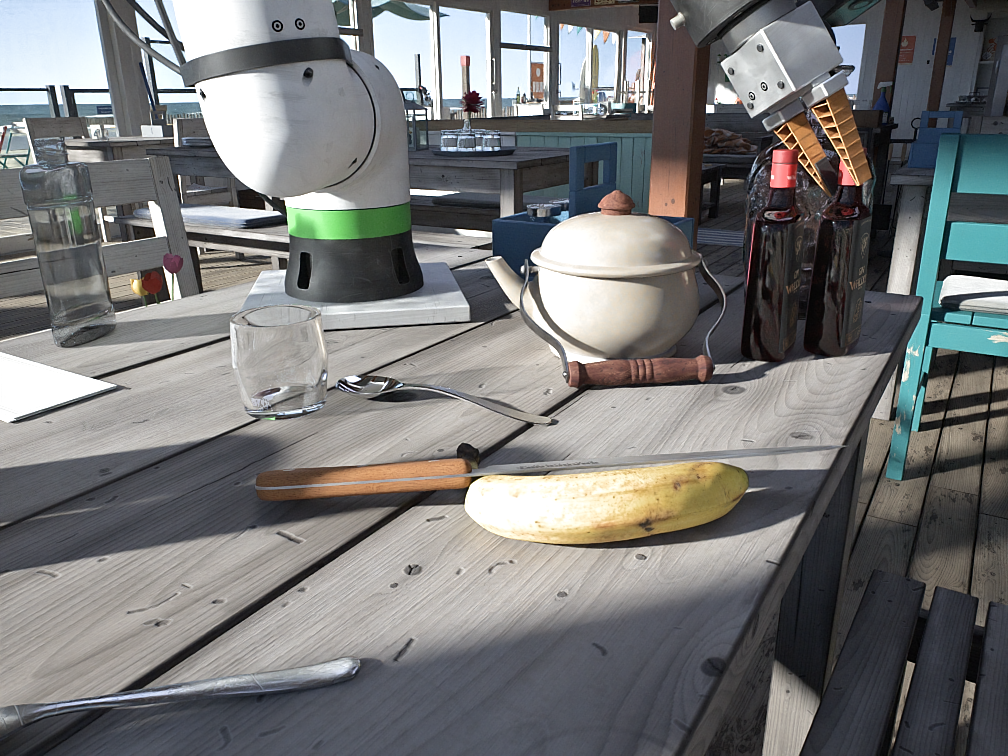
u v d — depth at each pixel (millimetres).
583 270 632
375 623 350
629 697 305
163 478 487
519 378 653
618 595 367
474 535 420
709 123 7546
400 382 612
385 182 816
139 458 517
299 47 602
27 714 285
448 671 320
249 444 534
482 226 4127
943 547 1792
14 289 1164
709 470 419
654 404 595
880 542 1815
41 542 418
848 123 631
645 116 7854
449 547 409
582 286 643
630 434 542
